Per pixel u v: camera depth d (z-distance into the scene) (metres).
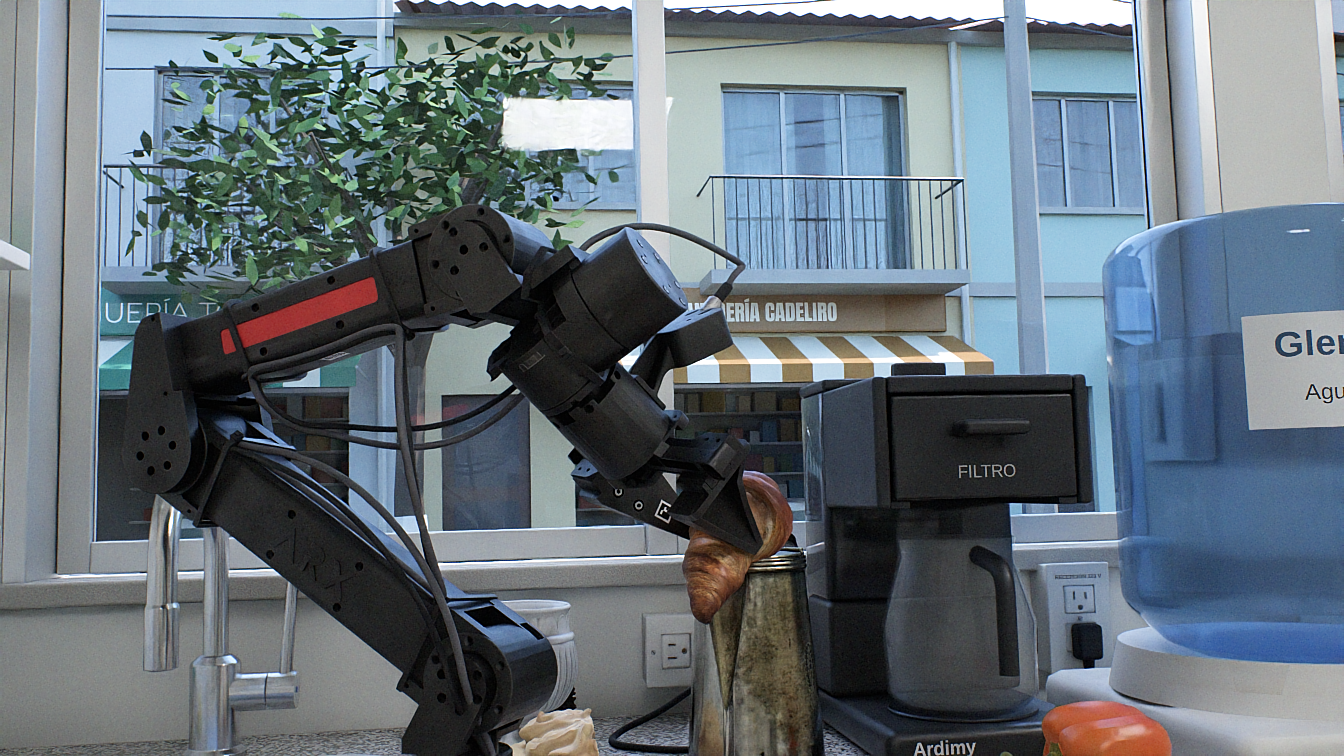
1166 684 0.968
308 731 1.161
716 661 0.892
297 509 0.753
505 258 0.712
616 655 1.210
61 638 1.137
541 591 1.205
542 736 0.901
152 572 0.886
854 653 1.067
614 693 1.206
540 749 0.866
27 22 1.188
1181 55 1.393
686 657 1.175
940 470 0.933
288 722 1.159
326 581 0.739
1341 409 0.915
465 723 0.686
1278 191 1.366
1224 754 0.865
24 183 1.172
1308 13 1.394
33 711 1.127
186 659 1.151
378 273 0.744
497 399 0.773
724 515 0.750
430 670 0.707
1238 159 1.363
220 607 1.052
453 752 0.687
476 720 0.689
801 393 1.159
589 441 0.729
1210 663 0.941
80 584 1.126
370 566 0.732
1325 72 1.390
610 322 0.691
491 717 0.691
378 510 0.685
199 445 0.771
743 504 0.748
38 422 1.174
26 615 1.135
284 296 0.768
